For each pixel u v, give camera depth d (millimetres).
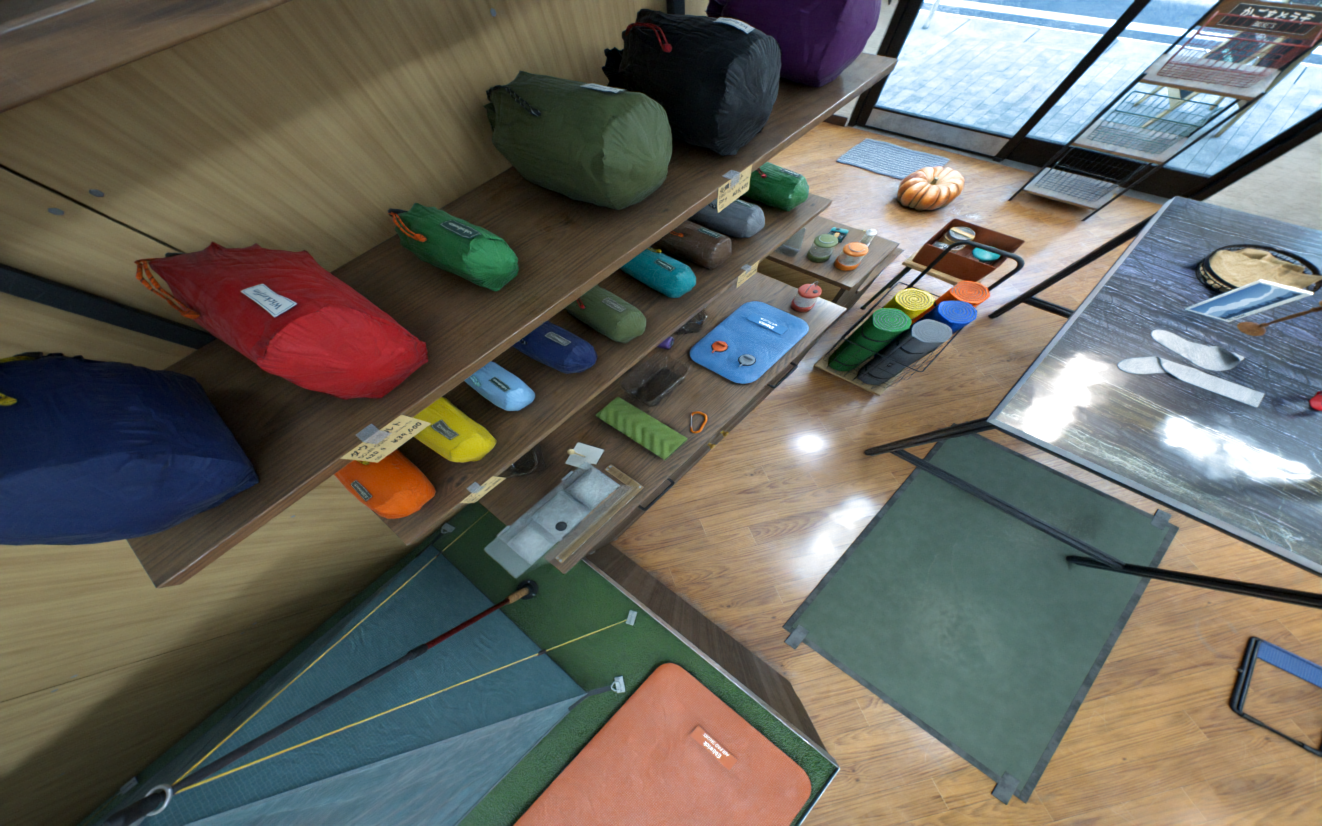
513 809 981
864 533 1575
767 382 1092
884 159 2617
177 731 1076
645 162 397
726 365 1108
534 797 988
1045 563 1470
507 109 401
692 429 1048
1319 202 1884
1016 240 1520
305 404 391
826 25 483
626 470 1012
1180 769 1194
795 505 1653
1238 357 939
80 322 373
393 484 558
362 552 1082
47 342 367
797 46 513
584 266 444
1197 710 1251
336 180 434
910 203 2321
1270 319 1006
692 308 760
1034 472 1622
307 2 331
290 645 1183
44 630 577
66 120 292
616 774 979
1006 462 1651
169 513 294
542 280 440
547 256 458
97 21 130
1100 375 979
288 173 401
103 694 764
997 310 1925
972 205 2357
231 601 835
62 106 286
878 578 1498
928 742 1274
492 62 458
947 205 2376
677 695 1045
